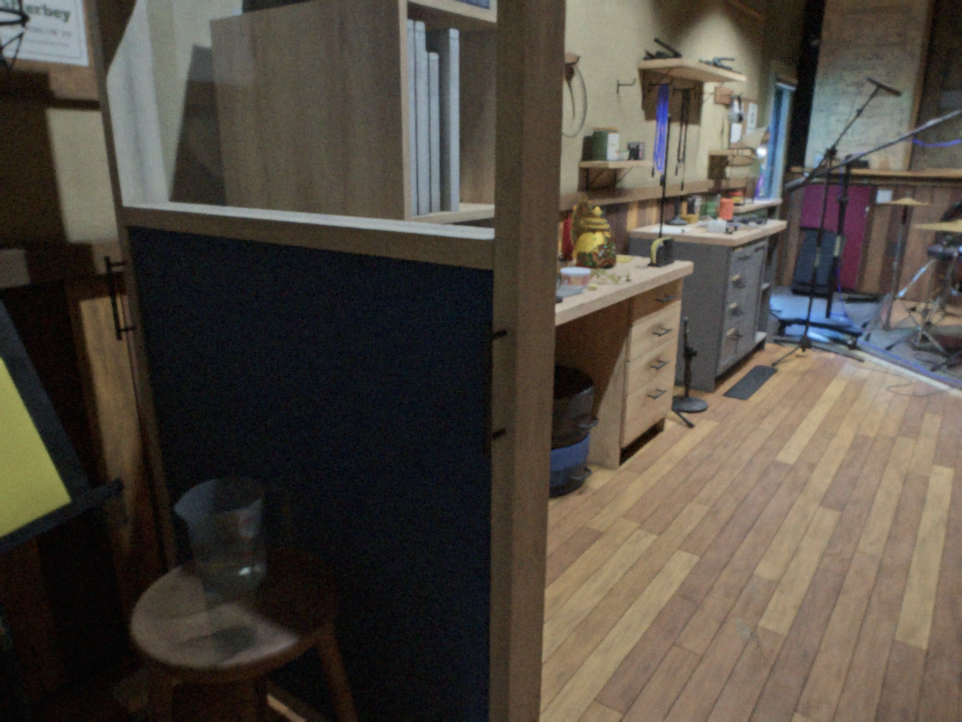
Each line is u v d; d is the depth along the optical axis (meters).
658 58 3.874
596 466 2.970
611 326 2.785
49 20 1.418
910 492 2.746
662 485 2.804
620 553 2.331
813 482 2.830
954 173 5.758
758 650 1.876
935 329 5.232
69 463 0.705
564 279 2.507
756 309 4.269
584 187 3.443
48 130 1.470
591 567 2.253
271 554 1.144
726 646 1.892
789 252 6.785
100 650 1.779
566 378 2.792
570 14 3.057
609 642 1.908
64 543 1.655
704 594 2.115
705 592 2.125
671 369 3.204
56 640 1.680
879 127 6.126
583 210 2.915
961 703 1.686
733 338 3.856
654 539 2.415
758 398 3.787
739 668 1.810
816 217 6.520
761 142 4.715
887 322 5.001
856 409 3.630
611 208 3.722
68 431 1.618
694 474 2.899
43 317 1.529
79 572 1.698
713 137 4.829
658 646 1.893
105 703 1.680
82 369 1.618
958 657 1.842
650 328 2.899
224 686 1.741
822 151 6.437
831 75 6.245
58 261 1.490
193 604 1.018
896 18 5.856
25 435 0.674
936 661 1.829
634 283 2.590
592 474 2.897
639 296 2.743
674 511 2.603
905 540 2.406
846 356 4.449
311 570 1.101
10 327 0.692
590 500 2.683
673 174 4.352
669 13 3.888
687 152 4.480
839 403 3.715
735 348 4.042
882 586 2.150
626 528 2.485
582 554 2.325
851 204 6.320
